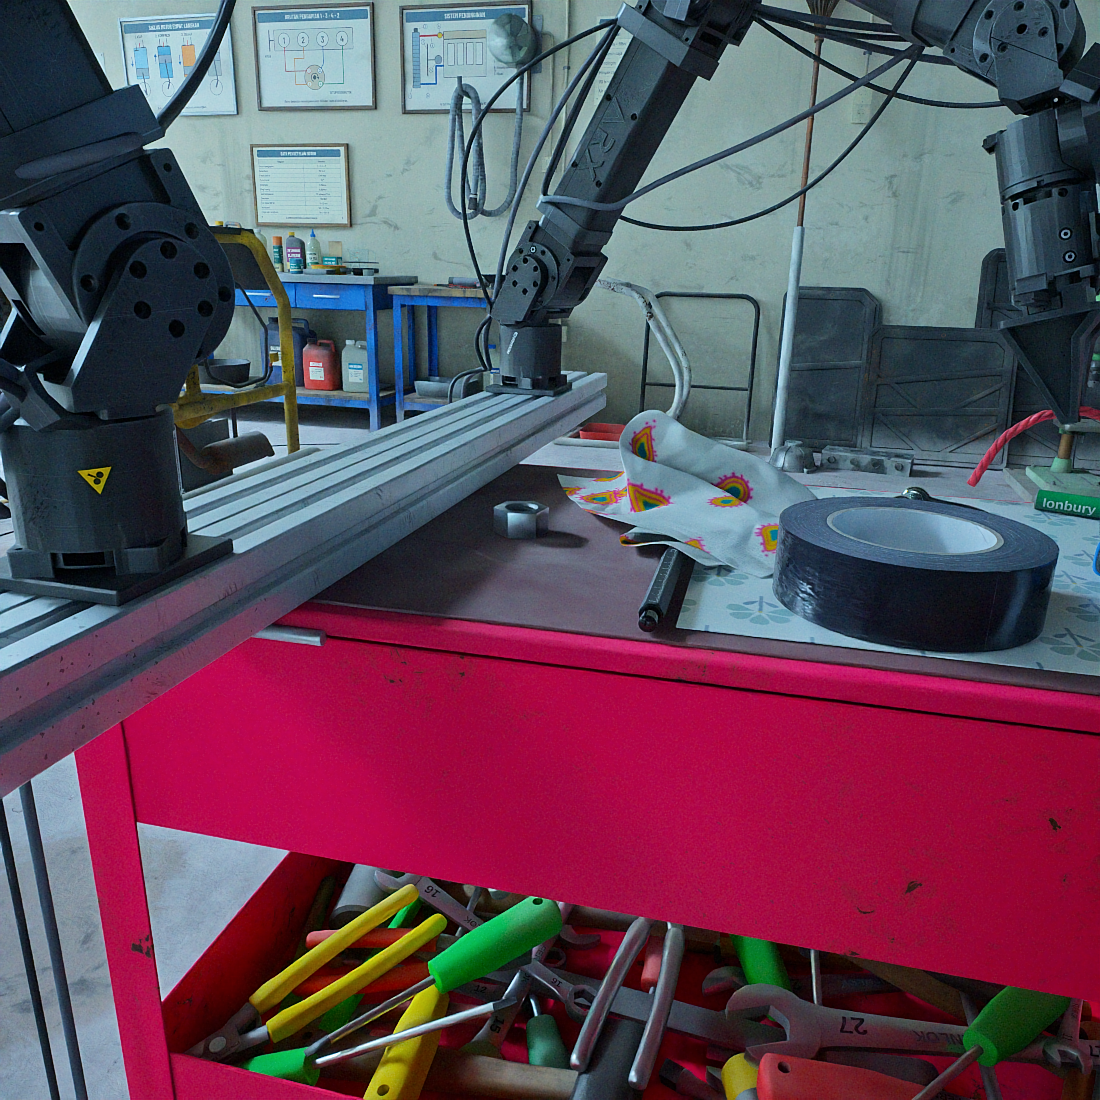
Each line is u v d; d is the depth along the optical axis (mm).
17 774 279
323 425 5250
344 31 5029
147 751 488
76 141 292
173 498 351
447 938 683
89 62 295
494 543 540
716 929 433
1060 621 436
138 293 310
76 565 333
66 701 303
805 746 394
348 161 5243
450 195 4970
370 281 4781
